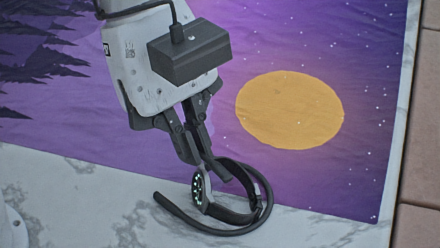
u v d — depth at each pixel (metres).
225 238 0.908
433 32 1.185
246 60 1.099
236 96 1.054
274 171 0.973
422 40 1.173
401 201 0.985
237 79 1.075
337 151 0.997
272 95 1.057
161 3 0.772
